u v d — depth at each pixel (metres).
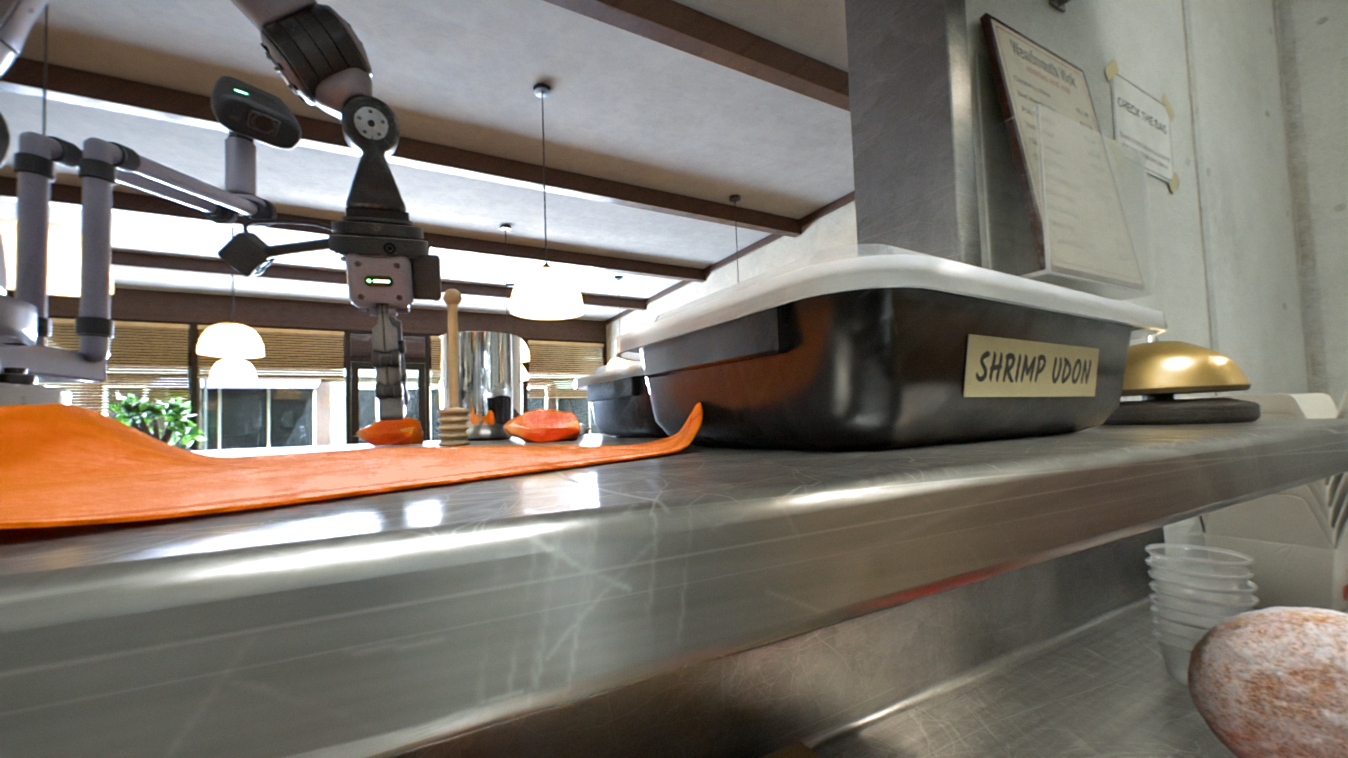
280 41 0.334
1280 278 1.040
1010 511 0.108
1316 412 0.506
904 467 0.107
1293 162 1.118
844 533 0.085
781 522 0.079
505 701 0.058
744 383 0.181
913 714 0.387
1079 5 0.687
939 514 0.097
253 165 0.687
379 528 0.059
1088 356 0.208
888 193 0.595
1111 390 0.224
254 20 0.345
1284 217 1.078
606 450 0.197
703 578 0.072
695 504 0.074
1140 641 0.494
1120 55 0.739
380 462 0.168
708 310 0.176
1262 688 0.224
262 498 0.081
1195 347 0.311
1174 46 0.840
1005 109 0.540
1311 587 0.448
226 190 0.670
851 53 0.641
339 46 0.348
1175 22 0.848
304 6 0.345
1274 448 0.191
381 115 0.367
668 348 0.208
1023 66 0.570
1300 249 1.110
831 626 0.370
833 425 0.154
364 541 0.054
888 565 0.089
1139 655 0.467
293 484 0.103
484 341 0.467
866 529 0.087
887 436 0.153
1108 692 0.408
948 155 0.531
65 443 0.160
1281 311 1.031
